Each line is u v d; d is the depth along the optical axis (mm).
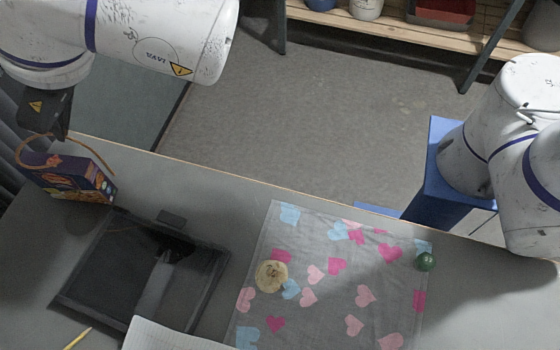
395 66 2142
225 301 694
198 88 2091
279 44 2129
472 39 1886
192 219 769
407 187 1792
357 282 705
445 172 899
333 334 664
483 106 750
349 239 742
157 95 1789
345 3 2023
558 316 672
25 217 777
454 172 876
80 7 324
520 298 687
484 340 656
